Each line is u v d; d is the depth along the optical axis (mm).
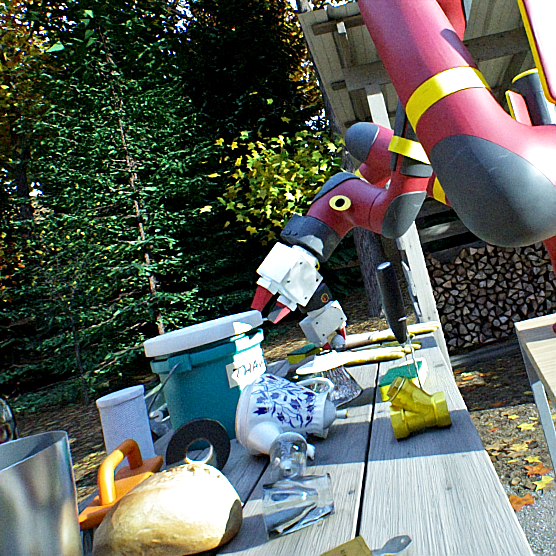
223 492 505
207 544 476
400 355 1121
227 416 841
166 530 465
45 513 377
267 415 694
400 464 580
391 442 653
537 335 1134
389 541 416
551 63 550
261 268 850
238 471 687
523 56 3249
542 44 551
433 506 472
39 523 371
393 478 550
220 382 844
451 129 536
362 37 2783
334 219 903
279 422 697
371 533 452
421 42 578
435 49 572
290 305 893
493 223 514
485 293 4376
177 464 667
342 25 2514
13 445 455
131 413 749
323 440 725
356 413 811
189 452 828
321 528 483
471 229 547
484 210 514
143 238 7215
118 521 474
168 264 7262
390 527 454
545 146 529
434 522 445
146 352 861
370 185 920
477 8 2792
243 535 507
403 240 2700
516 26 3111
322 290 1302
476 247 4641
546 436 1273
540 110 1126
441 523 440
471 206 523
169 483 493
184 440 676
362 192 902
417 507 477
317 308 1294
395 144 839
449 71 558
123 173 7311
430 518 453
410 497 499
